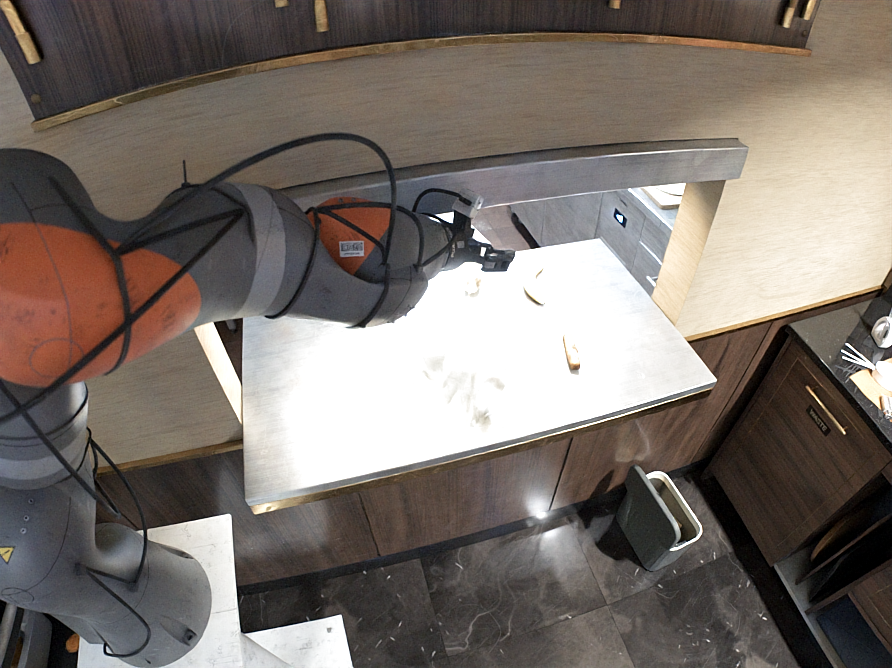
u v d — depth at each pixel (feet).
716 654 4.904
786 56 2.555
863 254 4.315
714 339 4.419
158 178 2.199
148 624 2.185
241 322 9.099
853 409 3.911
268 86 2.072
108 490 3.611
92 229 0.971
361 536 5.186
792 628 4.975
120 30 1.643
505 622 5.405
